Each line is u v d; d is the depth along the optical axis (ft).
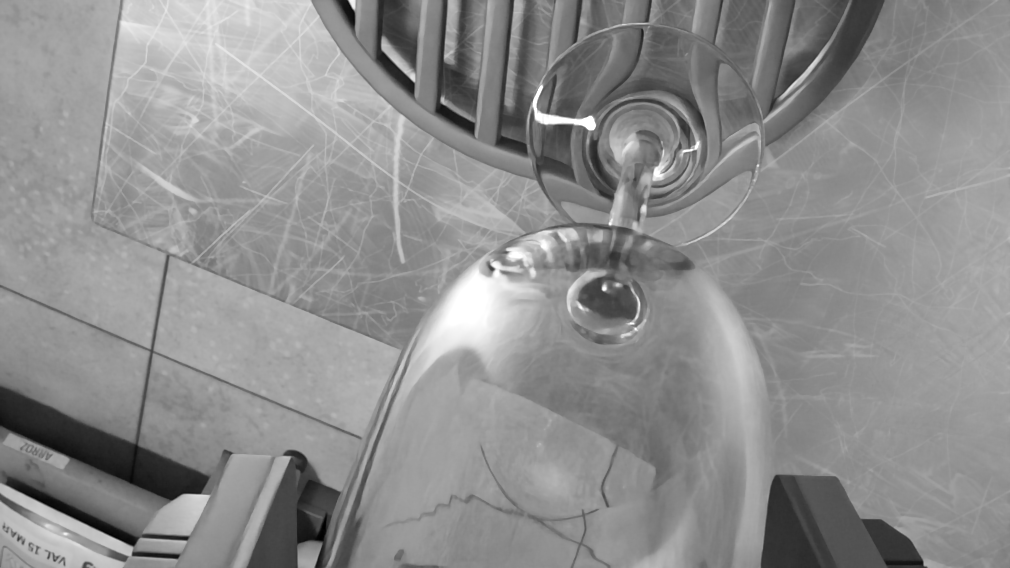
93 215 1.662
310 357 5.703
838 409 1.551
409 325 1.636
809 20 1.292
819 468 1.609
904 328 1.466
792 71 1.327
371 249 1.583
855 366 1.511
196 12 1.455
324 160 1.527
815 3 1.280
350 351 5.627
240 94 1.503
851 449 1.580
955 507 1.593
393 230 1.560
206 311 5.700
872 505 1.622
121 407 6.185
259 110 1.509
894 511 1.619
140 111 1.551
